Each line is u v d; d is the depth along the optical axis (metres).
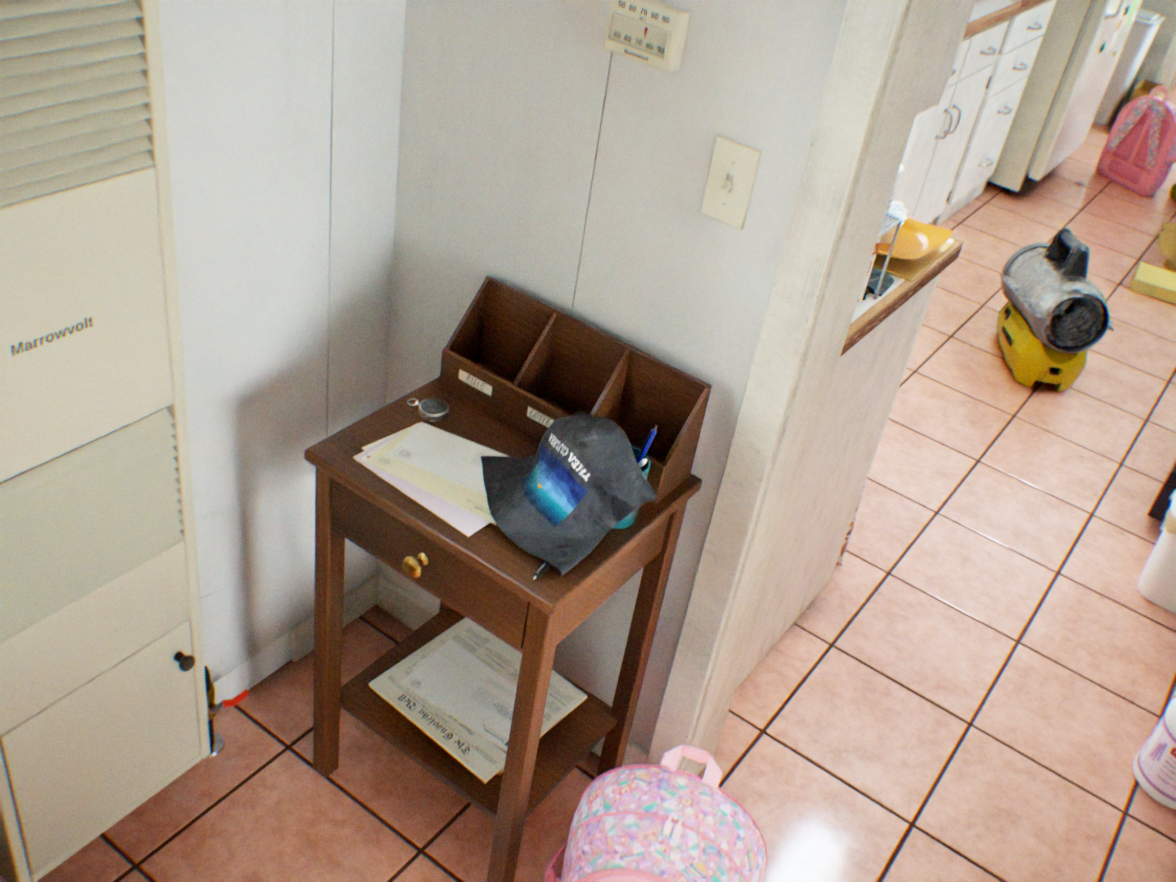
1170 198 5.506
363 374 2.132
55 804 1.717
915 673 2.597
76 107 1.254
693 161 1.611
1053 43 4.836
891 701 2.514
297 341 1.938
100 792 1.793
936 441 3.415
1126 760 2.475
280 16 1.607
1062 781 2.399
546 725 2.008
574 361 1.843
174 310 1.484
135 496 1.580
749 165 1.556
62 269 1.318
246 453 1.957
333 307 1.977
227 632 2.136
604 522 1.639
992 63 4.307
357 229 1.939
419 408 1.824
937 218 4.756
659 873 1.657
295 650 2.333
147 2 1.257
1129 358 4.049
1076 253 3.615
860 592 2.798
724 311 1.683
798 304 1.587
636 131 1.646
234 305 1.780
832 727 2.427
